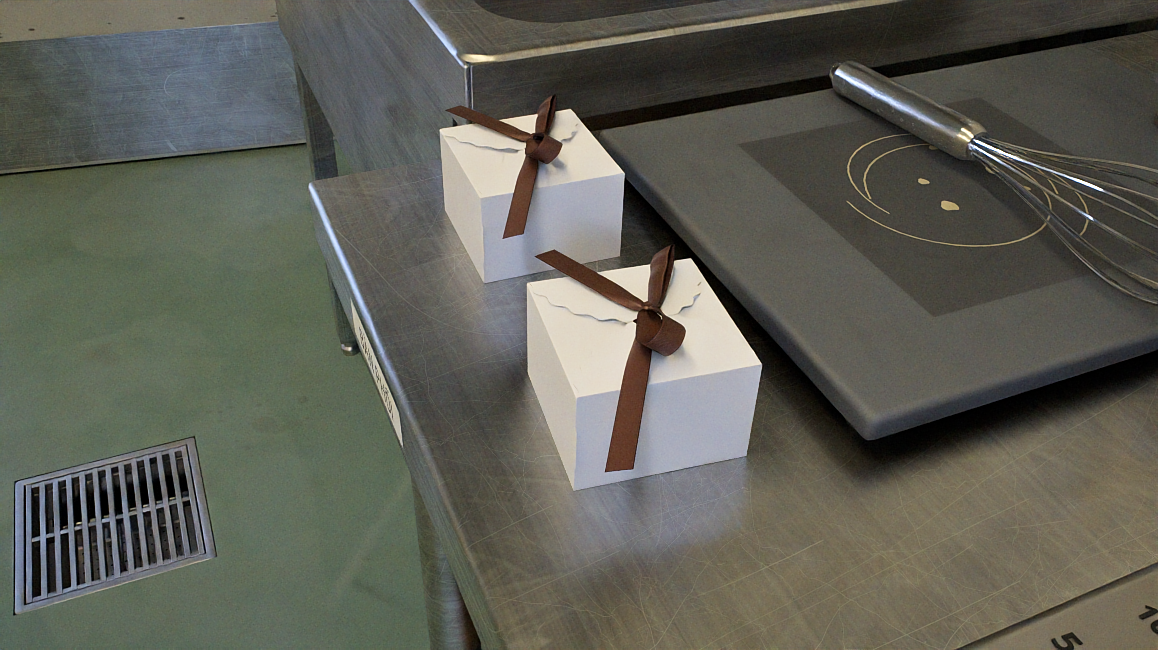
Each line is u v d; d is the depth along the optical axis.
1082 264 0.478
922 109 0.551
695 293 0.406
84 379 1.708
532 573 0.357
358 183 0.566
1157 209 0.520
